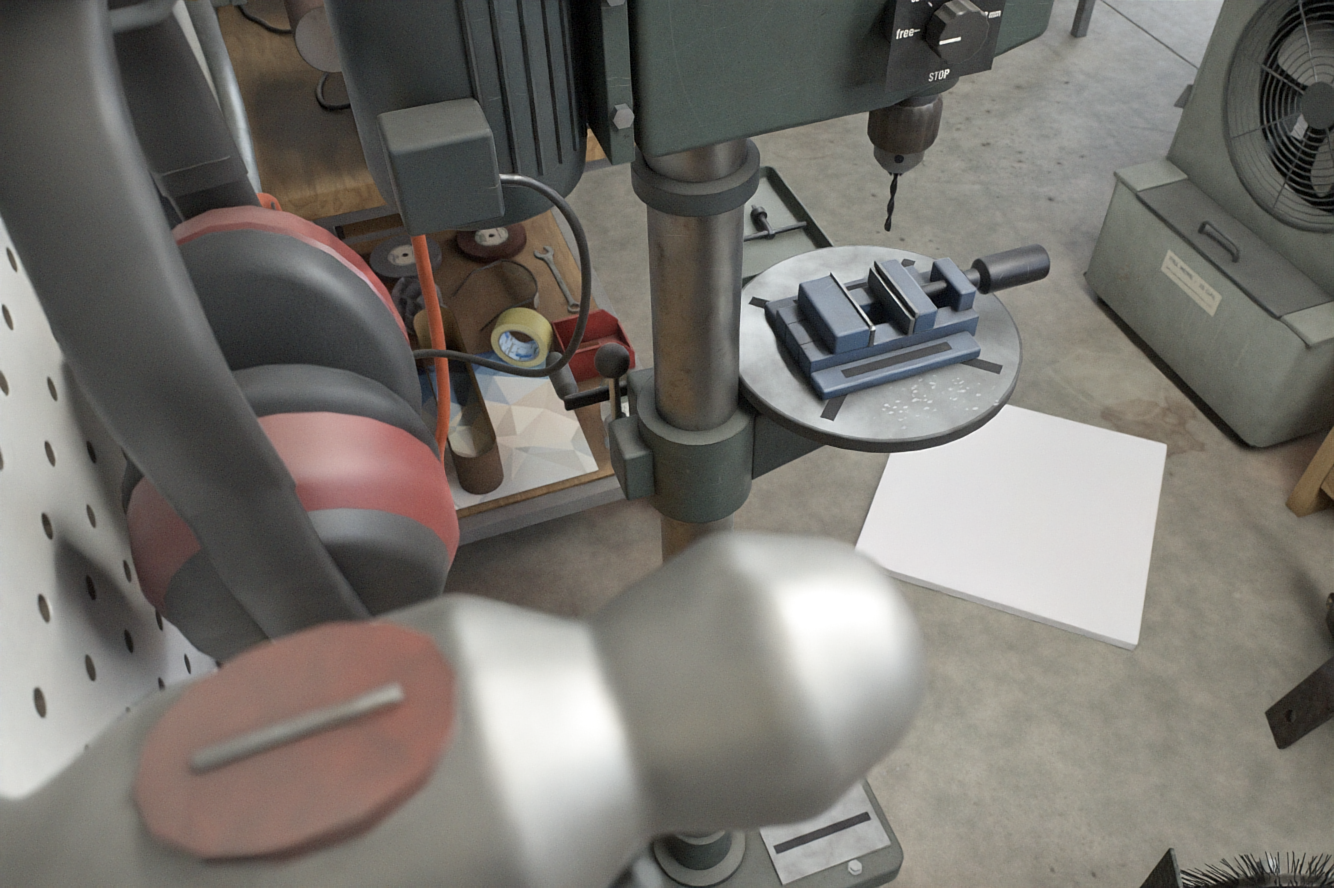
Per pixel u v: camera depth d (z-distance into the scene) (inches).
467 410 80.96
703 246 30.95
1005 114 120.69
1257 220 84.57
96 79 7.45
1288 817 66.61
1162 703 71.85
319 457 9.77
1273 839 65.72
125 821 3.73
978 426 35.55
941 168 114.02
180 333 7.72
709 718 4.15
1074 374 92.81
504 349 83.27
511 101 24.37
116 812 3.76
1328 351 77.61
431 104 23.79
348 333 11.95
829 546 4.66
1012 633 75.66
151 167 11.95
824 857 63.43
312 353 11.90
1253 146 82.97
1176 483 84.44
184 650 14.12
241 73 59.32
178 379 7.86
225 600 9.91
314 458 9.74
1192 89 87.24
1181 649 74.55
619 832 4.18
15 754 8.52
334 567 9.92
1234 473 84.99
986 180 112.34
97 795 3.84
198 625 10.18
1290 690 72.32
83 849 3.74
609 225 108.76
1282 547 80.13
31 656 9.31
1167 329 89.80
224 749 3.81
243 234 11.47
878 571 4.60
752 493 84.74
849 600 4.38
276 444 9.67
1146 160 113.95
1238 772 68.57
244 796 3.72
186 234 11.72
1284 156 95.67
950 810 67.24
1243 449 86.64
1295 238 81.66
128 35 10.73
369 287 12.20
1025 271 37.69
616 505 84.25
